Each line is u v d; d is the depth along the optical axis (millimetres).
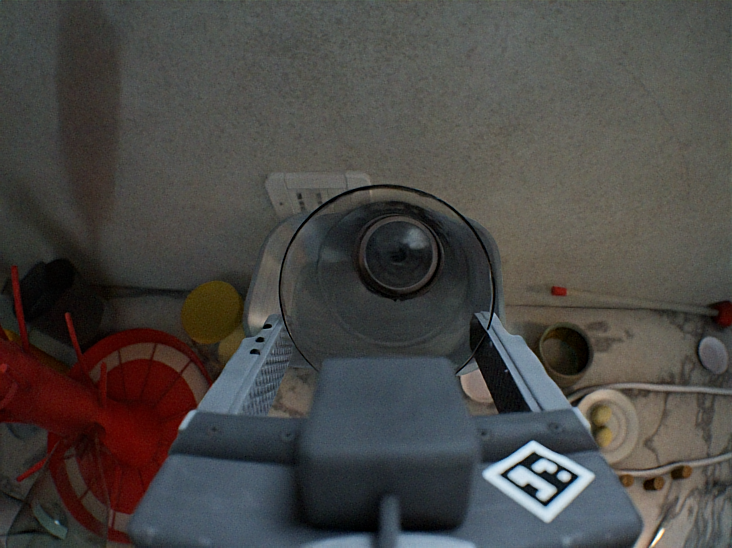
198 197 474
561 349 558
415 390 79
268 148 397
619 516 62
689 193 359
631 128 310
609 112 302
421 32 274
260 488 78
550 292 579
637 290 544
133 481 513
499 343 168
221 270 627
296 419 104
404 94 327
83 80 318
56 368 581
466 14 254
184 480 78
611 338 566
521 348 161
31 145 396
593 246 470
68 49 283
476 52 281
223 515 70
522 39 263
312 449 63
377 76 314
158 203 490
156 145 400
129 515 483
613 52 252
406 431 67
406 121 352
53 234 583
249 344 172
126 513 485
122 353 634
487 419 101
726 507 382
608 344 561
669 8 202
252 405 140
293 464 87
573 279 541
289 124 368
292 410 566
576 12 232
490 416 102
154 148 404
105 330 646
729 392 470
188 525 66
